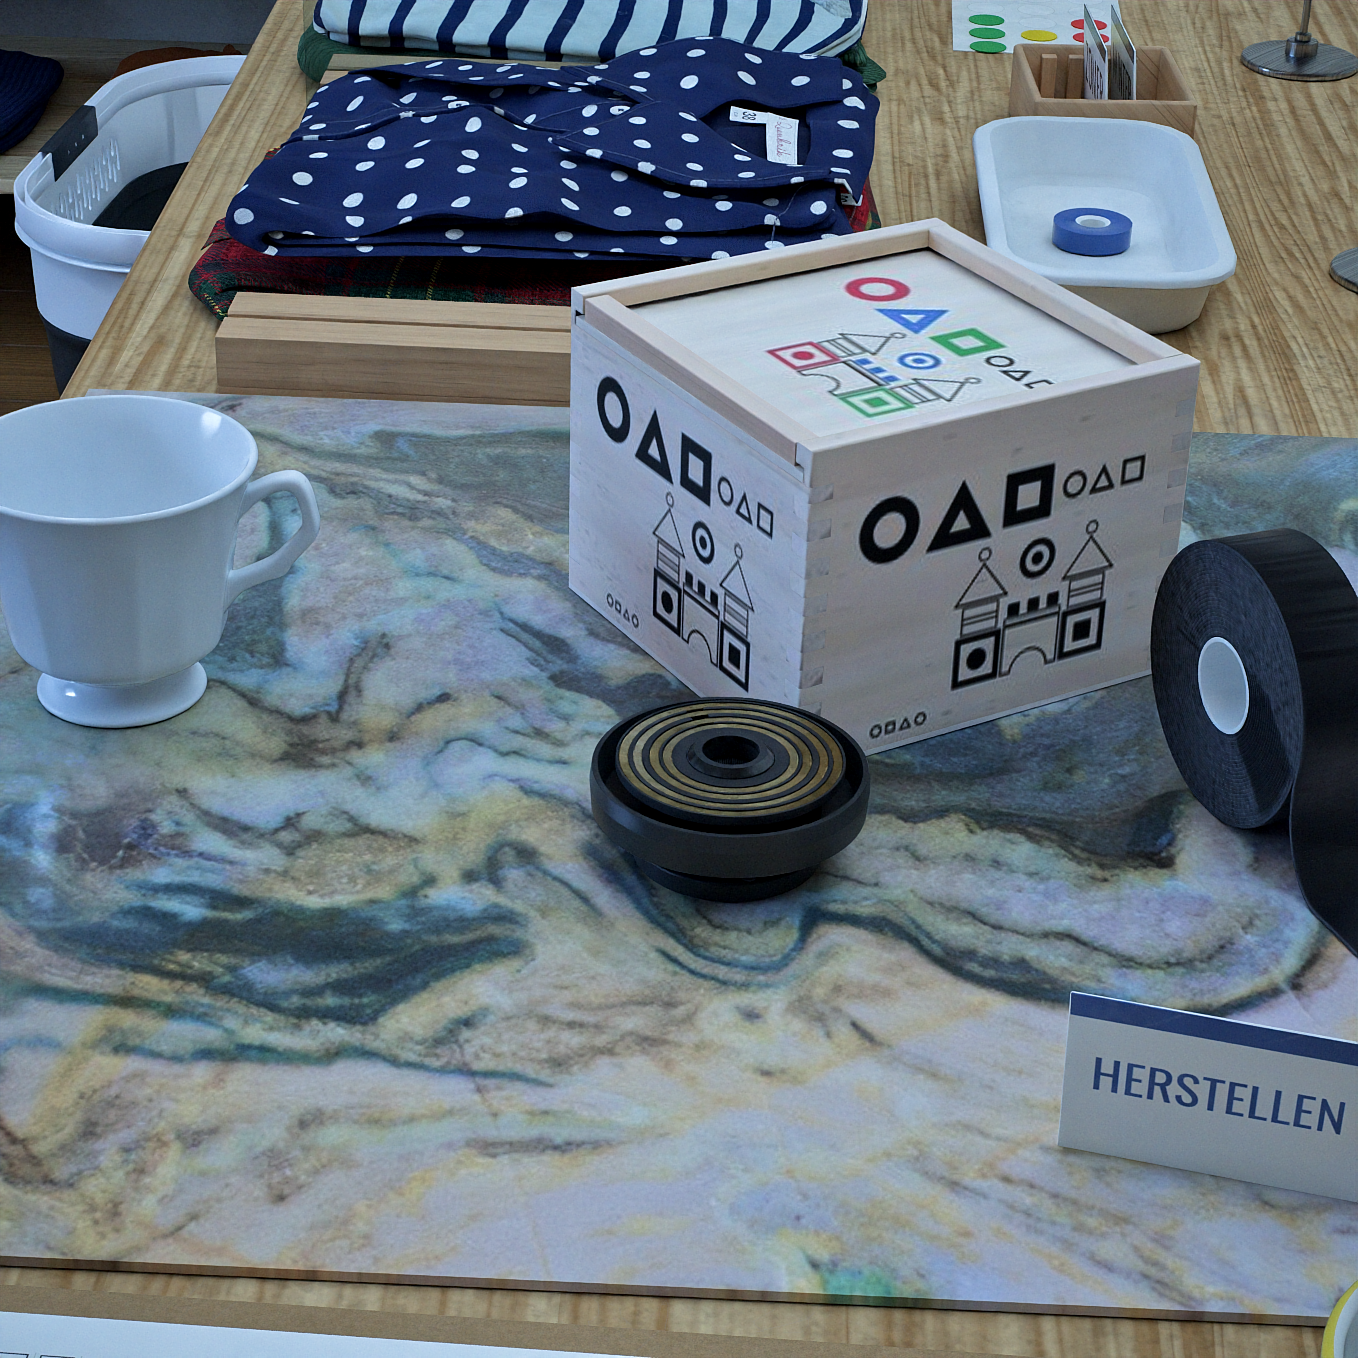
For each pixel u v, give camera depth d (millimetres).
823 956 807
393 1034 771
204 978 791
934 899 833
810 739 846
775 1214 711
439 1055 763
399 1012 779
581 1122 740
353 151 1227
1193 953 812
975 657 906
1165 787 889
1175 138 1333
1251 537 850
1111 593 924
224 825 857
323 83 1389
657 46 1320
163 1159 724
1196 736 877
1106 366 917
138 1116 738
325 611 974
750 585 885
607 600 970
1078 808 877
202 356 1165
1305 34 1521
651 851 813
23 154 2992
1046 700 930
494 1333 673
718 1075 759
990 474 876
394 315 1143
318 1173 720
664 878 832
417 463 1075
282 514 1036
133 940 805
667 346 903
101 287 2258
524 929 815
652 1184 720
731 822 809
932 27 1573
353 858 844
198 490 923
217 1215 706
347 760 891
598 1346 670
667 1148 732
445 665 944
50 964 795
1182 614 874
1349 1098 700
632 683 937
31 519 850
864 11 1474
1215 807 873
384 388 1127
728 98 1279
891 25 1574
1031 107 1371
